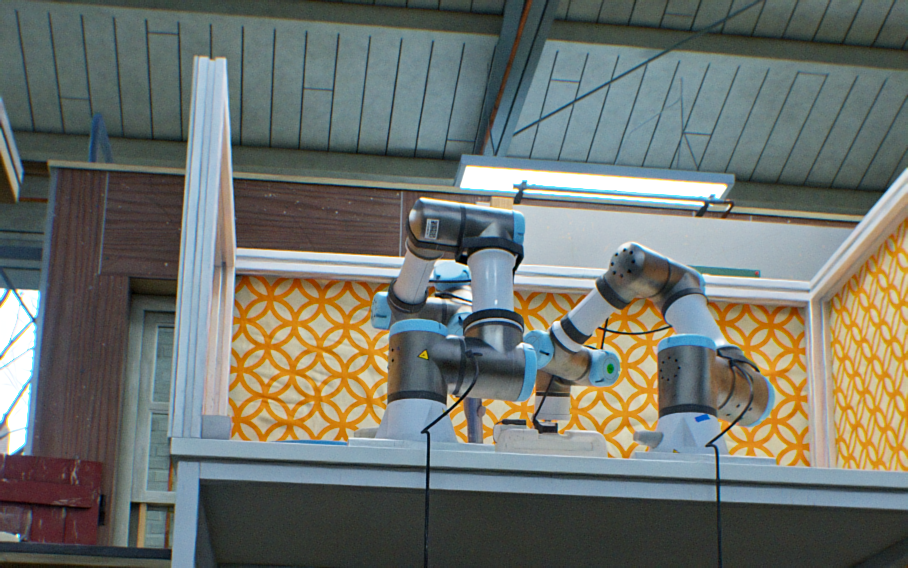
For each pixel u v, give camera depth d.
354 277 3.169
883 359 2.919
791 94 7.798
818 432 3.160
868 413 2.984
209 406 3.044
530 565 2.939
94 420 5.440
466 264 2.579
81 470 5.333
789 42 7.449
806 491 2.348
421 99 7.812
